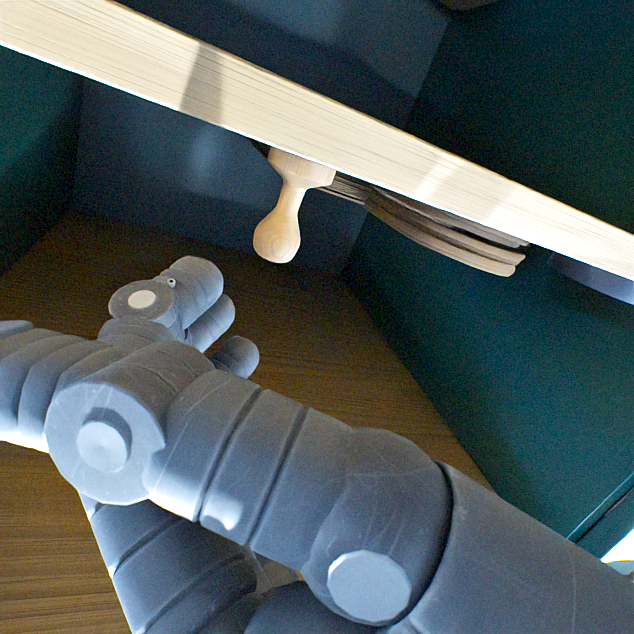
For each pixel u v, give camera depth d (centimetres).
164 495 6.4
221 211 68.6
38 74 39.2
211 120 10.7
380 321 63.9
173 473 6.3
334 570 5.9
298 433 6.9
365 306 69.4
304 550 6.2
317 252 77.3
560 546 6.7
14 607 18.6
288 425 6.9
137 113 58.3
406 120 68.5
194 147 62.5
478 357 43.7
